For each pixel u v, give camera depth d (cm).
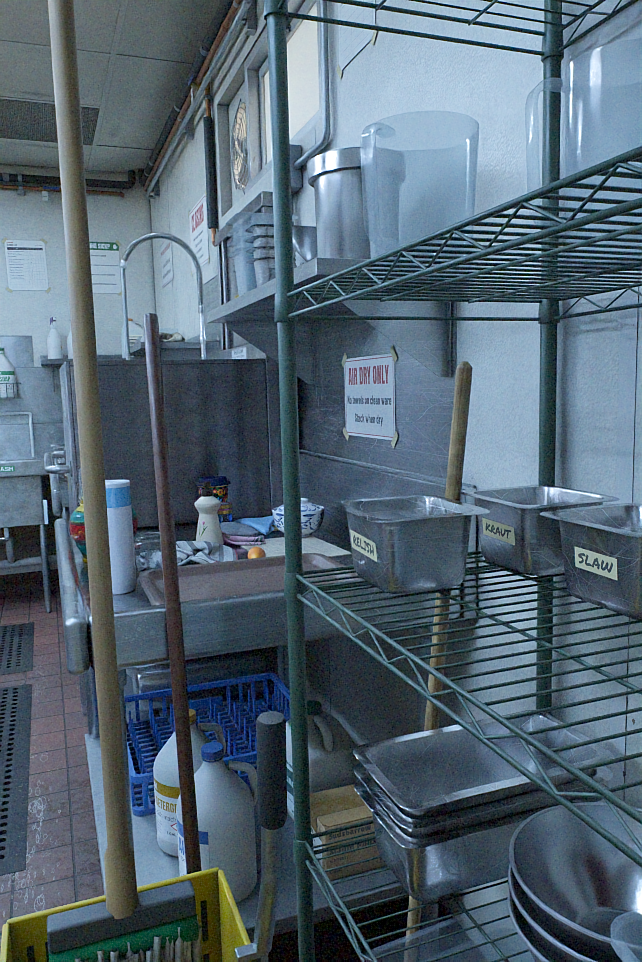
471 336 138.8
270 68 94.4
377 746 104.4
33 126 395.1
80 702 309.7
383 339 174.0
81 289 77.5
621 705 108.2
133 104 369.3
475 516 140.5
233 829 142.0
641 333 99.7
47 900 188.7
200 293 326.8
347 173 135.7
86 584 159.4
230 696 225.0
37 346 477.4
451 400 147.0
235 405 228.9
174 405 222.4
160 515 120.3
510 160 123.9
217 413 227.2
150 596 137.9
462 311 141.2
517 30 106.1
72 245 76.9
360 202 136.2
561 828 88.3
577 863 87.0
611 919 82.6
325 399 212.4
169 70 331.5
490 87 127.7
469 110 134.1
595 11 103.4
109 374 214.9
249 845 145.7
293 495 101.2
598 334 107.4
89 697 214.5
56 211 472.2
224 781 144.5
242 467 231.9
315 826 153.1
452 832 92.5
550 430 114.7
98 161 457.4
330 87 193.2
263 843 76.9
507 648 135.0
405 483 161.6
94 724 215.7
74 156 75.9
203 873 100.1
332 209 138.0
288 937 173.6
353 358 190.8
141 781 174.4
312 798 159.5
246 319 205.4
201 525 189.5
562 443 116.6
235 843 142.6
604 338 106.3
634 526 91.6
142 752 205.2
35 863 203.7
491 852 95.9
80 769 254.2
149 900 88.5
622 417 103.9
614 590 79.8
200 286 325.9
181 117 346.3
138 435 219.7
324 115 191.8
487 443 136.4
